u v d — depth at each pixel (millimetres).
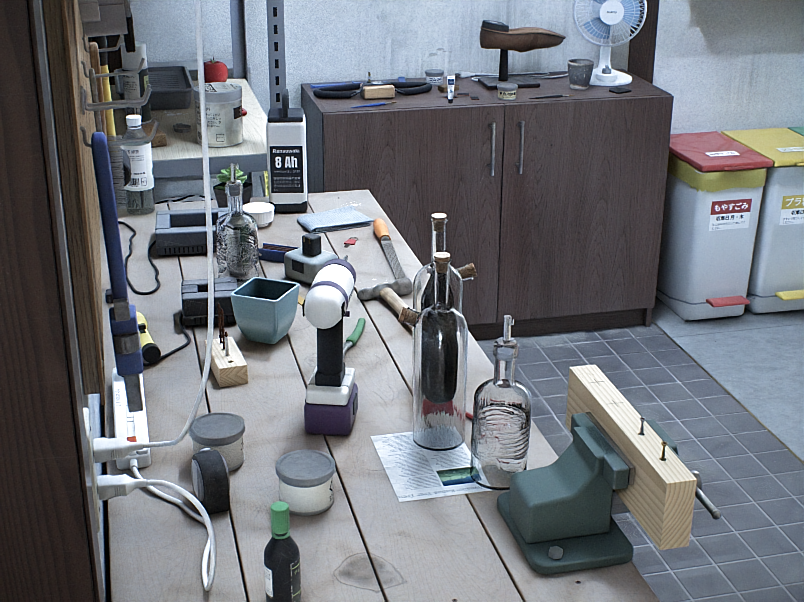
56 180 1073
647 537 3012
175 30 3830
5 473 1089
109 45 3795
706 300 4154
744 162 4006
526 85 3933
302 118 2560
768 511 3121
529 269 3978
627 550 1446
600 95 3853
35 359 1054
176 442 1275
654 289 4121
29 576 1135
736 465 3336
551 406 3653
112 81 3839
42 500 1108
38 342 1049
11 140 978
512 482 1495
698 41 4267
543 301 4037
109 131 2164
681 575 2865
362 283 2265
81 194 1246
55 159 1087
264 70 3946
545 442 1715
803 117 4484
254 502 1567
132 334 1377
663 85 4300
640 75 4259
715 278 4168
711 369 3892
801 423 3559
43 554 1130
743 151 4129
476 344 2018
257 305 1970
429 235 3847
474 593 1391
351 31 3964
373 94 3773
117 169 1874
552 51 4154
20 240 1011
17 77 960
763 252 4188
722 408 3645
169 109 3128
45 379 1064
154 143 2792
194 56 3875
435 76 3957
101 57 2108
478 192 3830
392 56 4028
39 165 991
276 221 2588
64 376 1067
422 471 1639
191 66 3783
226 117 2778
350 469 1644
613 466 1411
